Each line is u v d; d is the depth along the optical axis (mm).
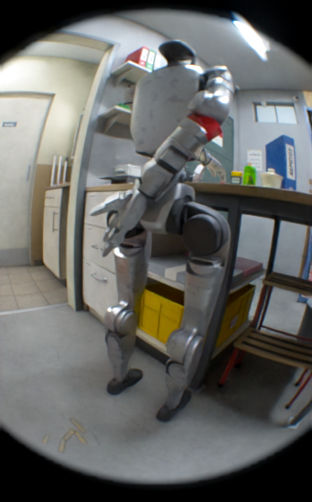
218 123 339
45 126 1762
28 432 296
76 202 1184
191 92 383
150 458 336
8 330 881
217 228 425
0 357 641
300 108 1650
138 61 963
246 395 649
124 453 350
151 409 599
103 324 1210
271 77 1559
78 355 872
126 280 619
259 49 1015
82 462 254
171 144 361
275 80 1588
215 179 2186
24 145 1708
